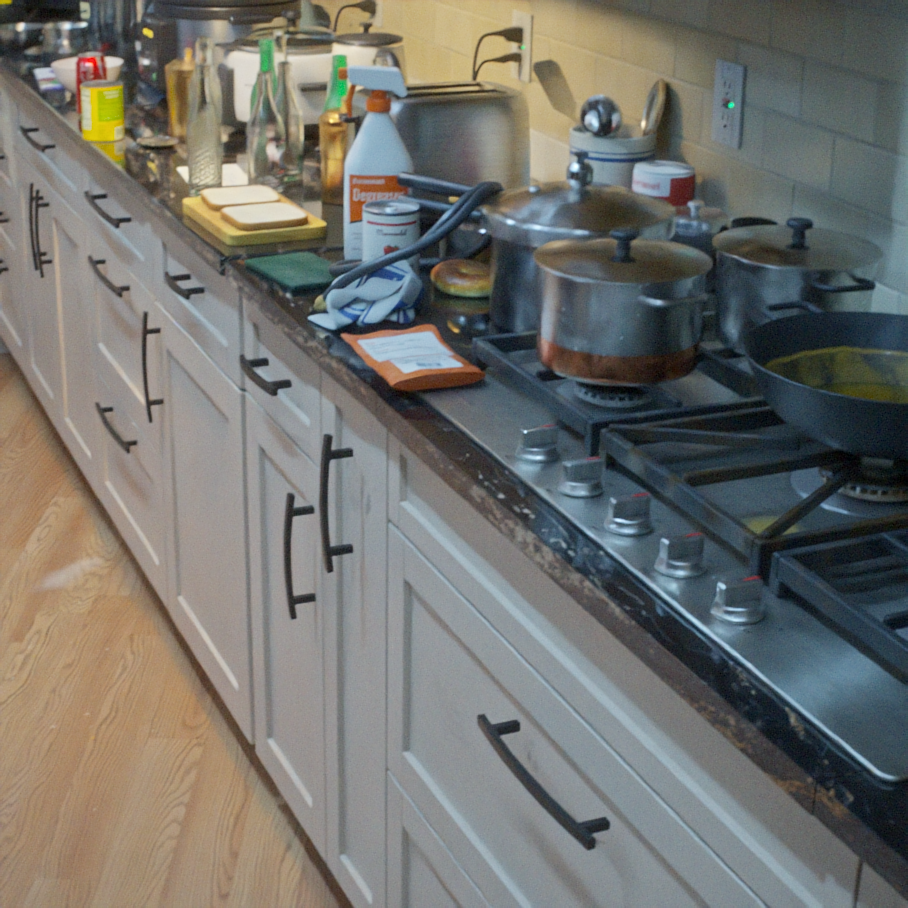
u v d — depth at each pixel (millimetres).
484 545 1834
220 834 2765
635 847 1601
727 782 1430
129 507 3463
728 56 2378
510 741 1840
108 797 2854
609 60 2686
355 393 2038
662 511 1670
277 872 2674
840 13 2132
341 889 2637
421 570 1989
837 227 2204
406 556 2027
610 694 1608
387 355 2031
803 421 1631
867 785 1237
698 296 1810
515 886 1879
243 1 3466
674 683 1420
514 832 1863
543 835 1792
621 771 1587
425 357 2017
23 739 3015
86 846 2722
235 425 2629
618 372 1854
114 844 2730
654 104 2564
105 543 3771
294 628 2517
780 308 1829
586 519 1650
